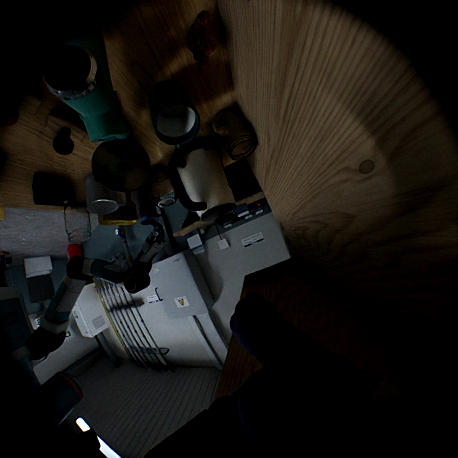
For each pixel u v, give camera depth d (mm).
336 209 114
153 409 764
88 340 1776
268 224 1130
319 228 168
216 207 315
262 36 58
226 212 360
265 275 356
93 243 1779
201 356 1331
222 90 188
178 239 1334
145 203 335
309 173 136
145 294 1484
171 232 1353
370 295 91
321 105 67
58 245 1467
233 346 152
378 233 70
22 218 640
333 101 56
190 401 854
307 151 118
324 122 75
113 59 74
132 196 374
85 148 165
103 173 195
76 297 329
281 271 345
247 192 1163
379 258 74
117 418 600
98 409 656
